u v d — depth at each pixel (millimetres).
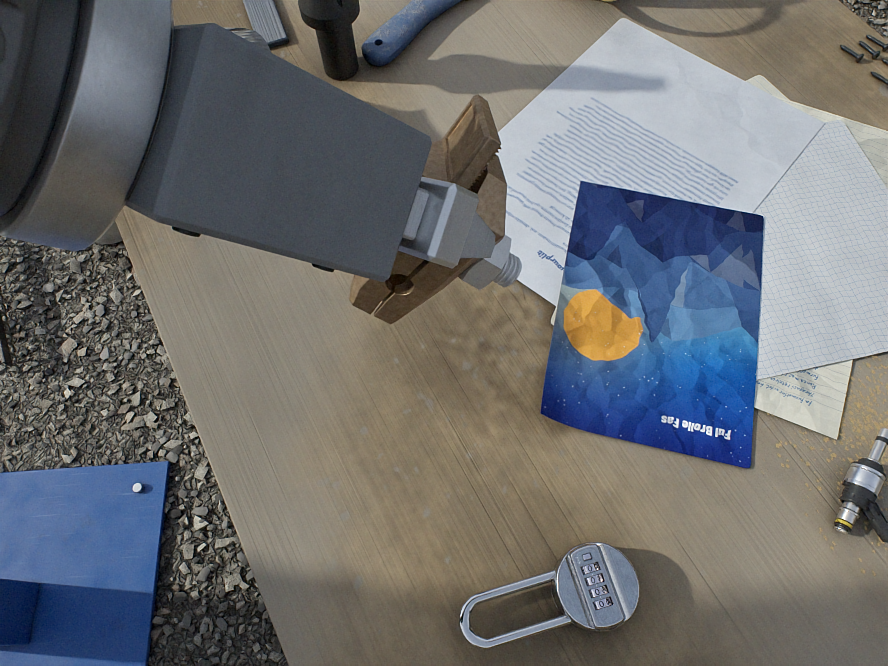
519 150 544
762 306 475
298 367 464
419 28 598
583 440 438
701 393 447
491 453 435
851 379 454
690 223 507
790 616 389
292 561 407
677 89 572
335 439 441
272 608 396
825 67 582
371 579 402
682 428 438
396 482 428
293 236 142
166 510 1199
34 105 115
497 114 564
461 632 375
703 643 384
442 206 164
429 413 448
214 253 507
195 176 124
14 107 106
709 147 540
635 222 507
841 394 447
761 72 581
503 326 476
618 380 452
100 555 1160
